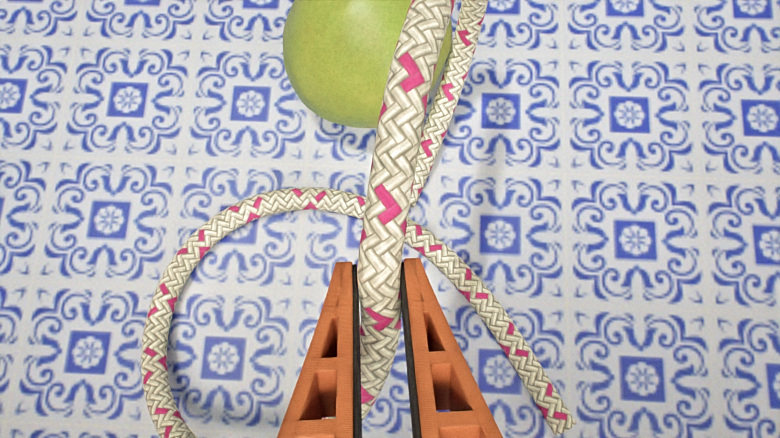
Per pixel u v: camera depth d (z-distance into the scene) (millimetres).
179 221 294
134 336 282
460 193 292
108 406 275
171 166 300
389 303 151
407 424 269
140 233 293
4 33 320
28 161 303
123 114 307
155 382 257
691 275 279
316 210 292
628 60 305
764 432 263
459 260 276
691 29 308
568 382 270
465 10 252
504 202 290
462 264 275
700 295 277
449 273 275
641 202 288
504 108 301
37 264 291
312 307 282
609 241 284
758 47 304
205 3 320
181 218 294
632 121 297
